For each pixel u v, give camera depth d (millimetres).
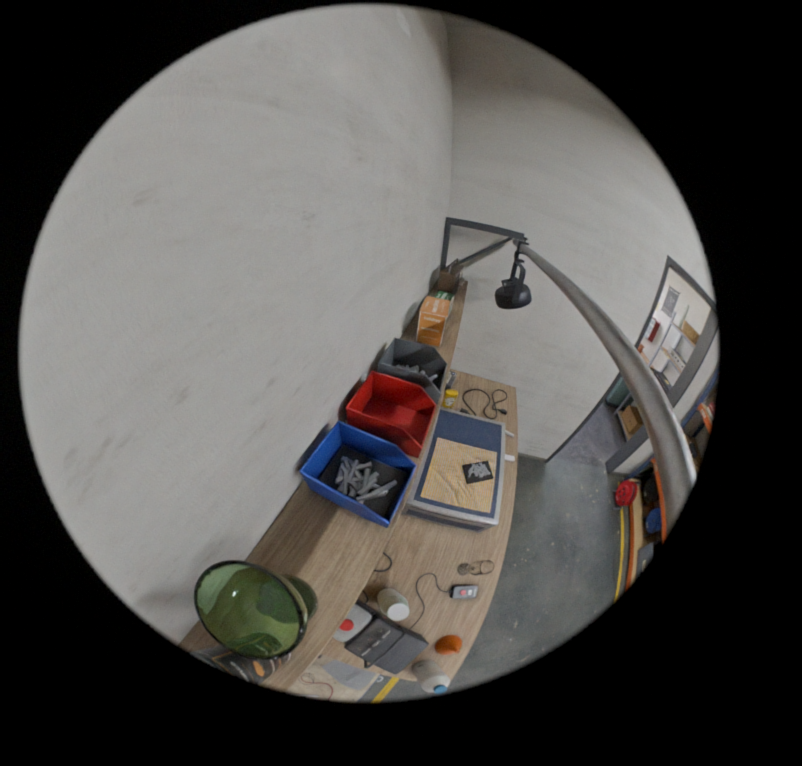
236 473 191
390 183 336
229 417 175
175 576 93
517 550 1061
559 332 1090
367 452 364
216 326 145
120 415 79
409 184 421
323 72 105
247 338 178
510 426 1115
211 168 91
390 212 374
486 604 403
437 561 603
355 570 216
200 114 58
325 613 157
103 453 63
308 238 210
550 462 1654
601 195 540
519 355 1310
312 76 101
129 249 67
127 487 77
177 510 119
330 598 178
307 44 63
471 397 1314
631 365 123
